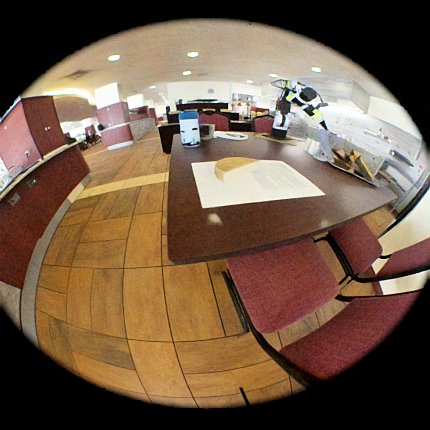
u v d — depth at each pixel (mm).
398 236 334
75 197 1499
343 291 554
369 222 1010
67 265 758
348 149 1810
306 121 3150
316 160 439
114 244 967
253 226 194
